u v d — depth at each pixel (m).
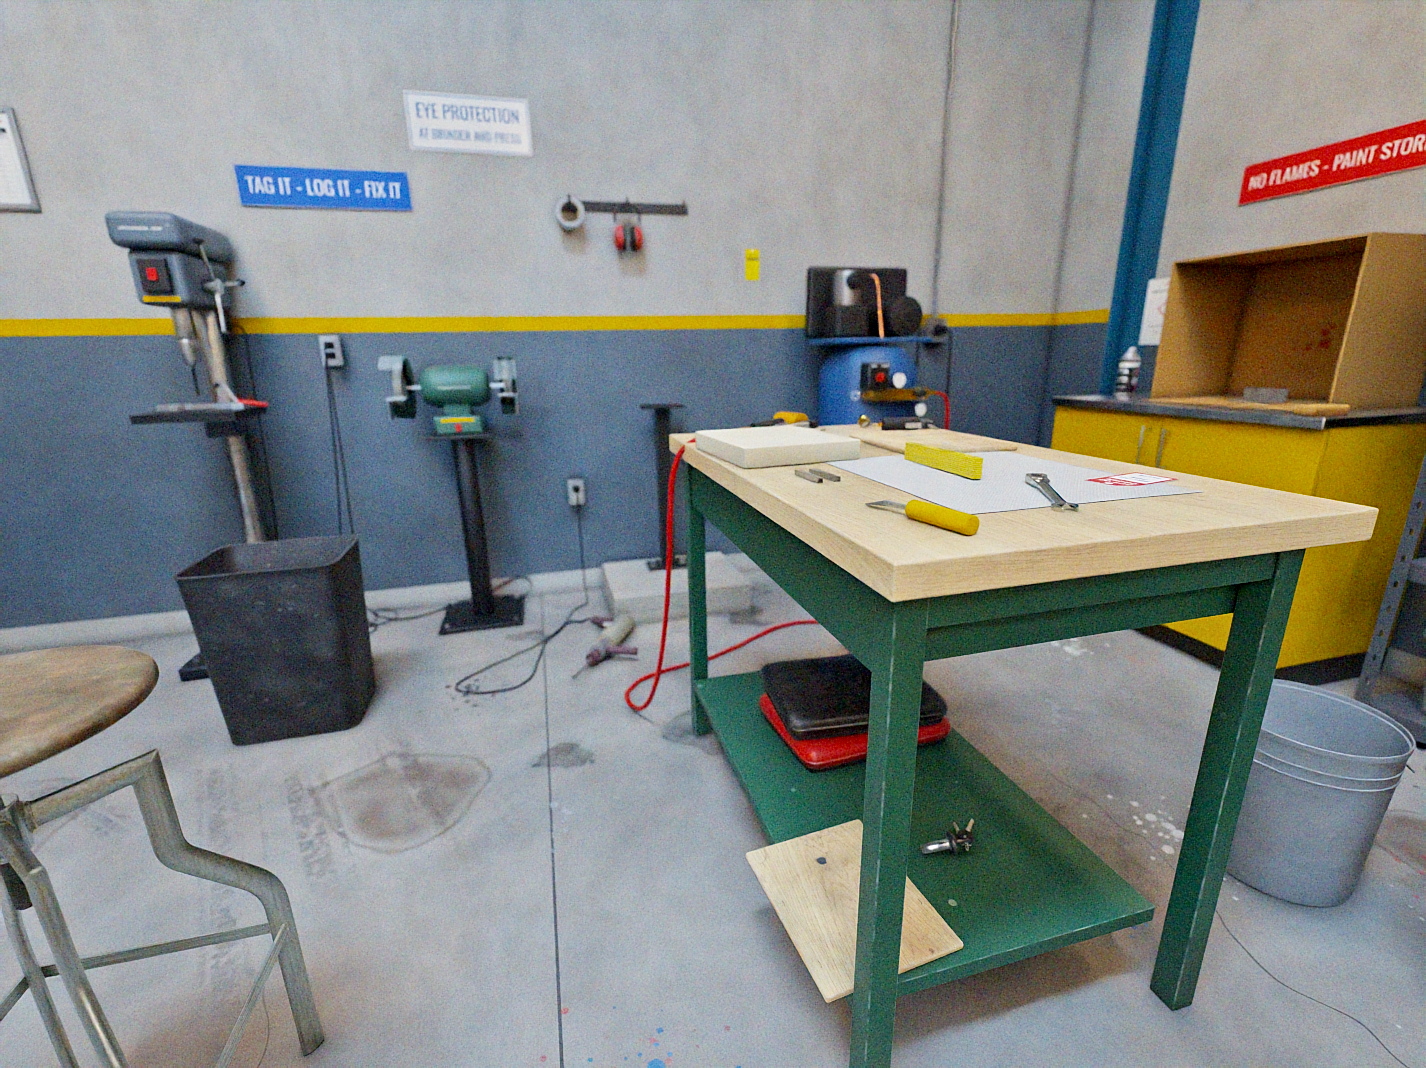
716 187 2.790
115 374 2.404
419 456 2.757
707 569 2.963
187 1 2.187
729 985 1.151
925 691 1.540
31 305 2.288
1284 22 2.284
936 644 0.810
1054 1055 1.027
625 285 2.796
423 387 2.449
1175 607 0.906
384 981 1.171
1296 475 1.892
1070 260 3.267
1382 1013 1.081
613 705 2.075
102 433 2.441
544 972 1.182
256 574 1.763
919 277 3.145
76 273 2.298
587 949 1.226
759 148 2.794
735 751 1.513
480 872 1.414
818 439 1.271
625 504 3.053
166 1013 1.121
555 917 1.297
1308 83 2.232
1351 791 1.195
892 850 0.816
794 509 0.905
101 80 2.182
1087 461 1.203
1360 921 1.252
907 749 0.778
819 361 3.121
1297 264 2.296
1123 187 2.946
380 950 1.233
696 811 1.589
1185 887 1.045
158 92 2.228
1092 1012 1.092
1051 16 2.980
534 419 2.842
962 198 3.097
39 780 1.758
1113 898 1.091
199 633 1.772
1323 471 1.849
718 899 1.332
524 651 2.462
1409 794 1.598
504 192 2.583
